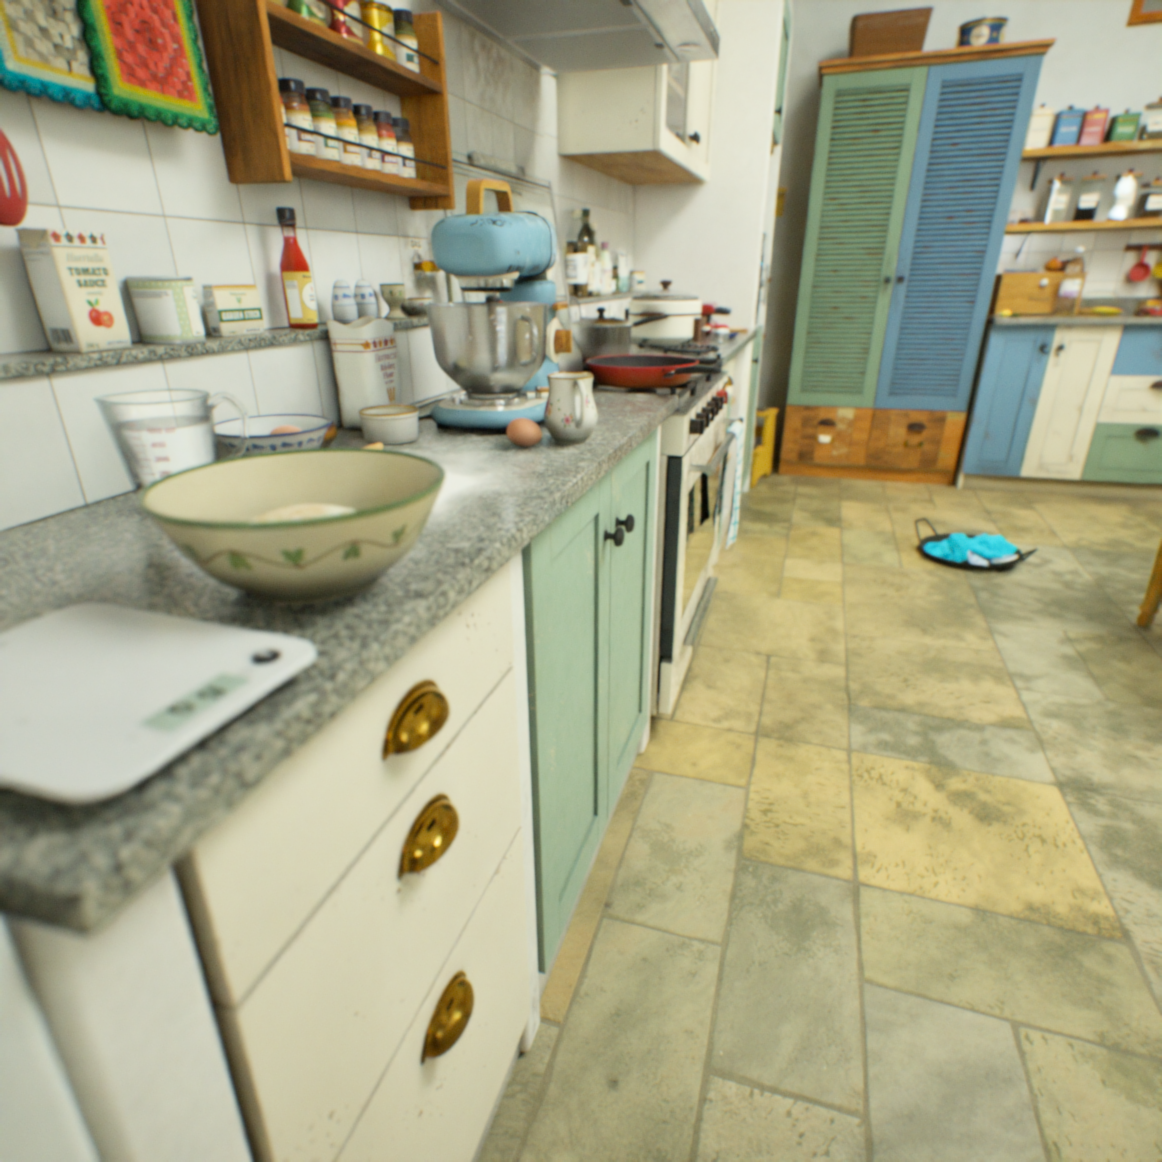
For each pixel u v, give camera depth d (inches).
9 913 13.62
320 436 38.94
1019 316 150.99
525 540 31.57
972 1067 46.04
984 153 142.80
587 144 89.13
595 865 61.15
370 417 44.21
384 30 50.35
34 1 30.87
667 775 71.90
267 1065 20.37
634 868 60.82
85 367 32.50
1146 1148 42.17
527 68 79.80
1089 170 153.36
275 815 19.35
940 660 92.86
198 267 41.46
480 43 69.39
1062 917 56.46
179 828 14.87
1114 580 116.20
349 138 48.72
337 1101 24.16
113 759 14.99
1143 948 54.07
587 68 79.93
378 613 22.91
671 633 72.70
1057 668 90.98
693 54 76.15
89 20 32.76
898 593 111.99
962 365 156.61
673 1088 44.76
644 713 70.70
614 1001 49.93
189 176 40.33
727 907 57.16
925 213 148.66
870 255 153.96
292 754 18.03
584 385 43.77
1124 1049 47.32
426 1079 30.82
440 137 58.03
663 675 74.27
